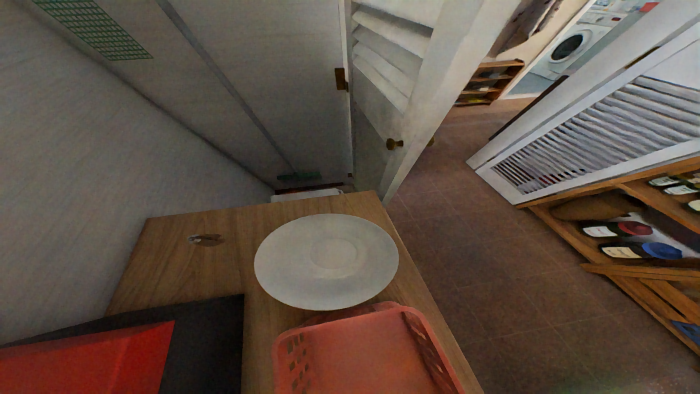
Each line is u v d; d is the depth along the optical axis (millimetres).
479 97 2291
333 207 423
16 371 141
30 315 236
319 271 327
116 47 412
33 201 270
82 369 141
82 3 342
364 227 337
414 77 231
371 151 569
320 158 1013
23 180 268
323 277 317
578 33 2296
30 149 285
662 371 775
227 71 496
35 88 314
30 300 240
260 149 855
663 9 576
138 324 197
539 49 1776
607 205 906
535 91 2511
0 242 234
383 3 249
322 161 1049
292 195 1030
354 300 243
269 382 244
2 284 225
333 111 691
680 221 683
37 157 289
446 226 1224
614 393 737
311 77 548
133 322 210
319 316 276
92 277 301
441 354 200
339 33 448
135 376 150
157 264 346
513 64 1766
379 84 348
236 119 662
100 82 422
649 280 822
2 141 262
